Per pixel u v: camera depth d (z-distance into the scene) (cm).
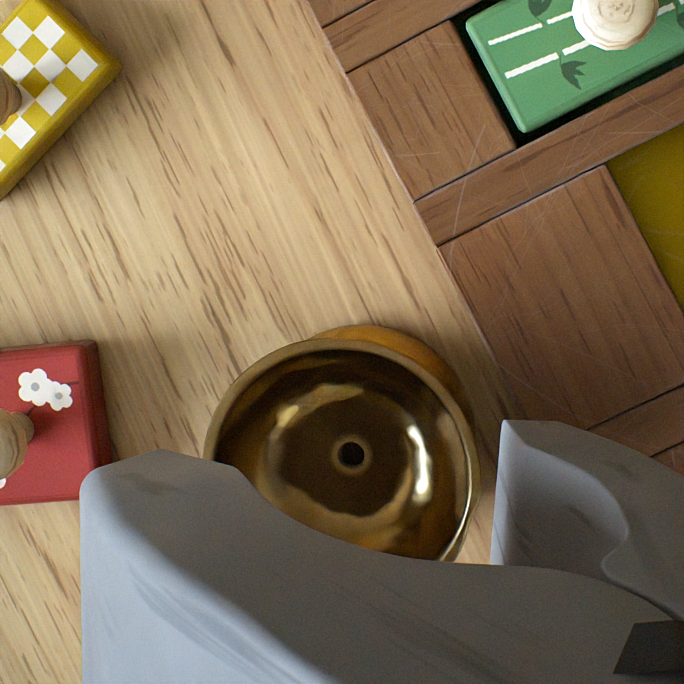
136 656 18.8
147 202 33.3
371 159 32.4
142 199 33.3
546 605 17.2
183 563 17.9
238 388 29.1
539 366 30.6
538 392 30.7
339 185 32.5
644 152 30.9
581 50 29.7
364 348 28.7
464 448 28.6
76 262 33.7
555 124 31.1
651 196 30.9
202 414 33.5
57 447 32.9
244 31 32.6
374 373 29.9
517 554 24.0
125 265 33.5
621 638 16.5
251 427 30.2
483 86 30.3
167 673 18.0
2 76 30.4
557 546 22.7
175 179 33.1
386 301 32.6
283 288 33.0
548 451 23.0
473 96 30.3
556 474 22.5
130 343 33.7
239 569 17.8
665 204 30.9
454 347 32.5
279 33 32.4
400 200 32.3
